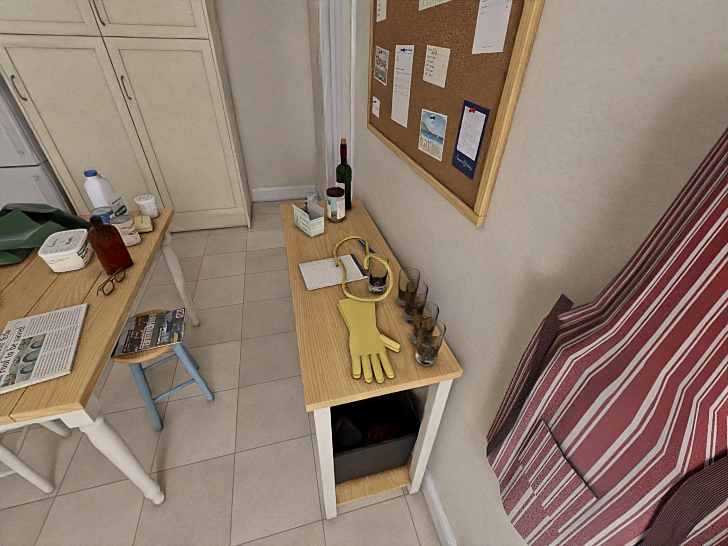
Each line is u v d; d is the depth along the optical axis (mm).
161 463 1362
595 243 451
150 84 2218
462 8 654
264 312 2110
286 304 2177
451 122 748
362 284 1097
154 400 1402
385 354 838
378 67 1172
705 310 286
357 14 1376
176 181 2613
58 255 1145
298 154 3310
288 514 1230
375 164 1403
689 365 305
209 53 2198
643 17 360
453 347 911
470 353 823
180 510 1231
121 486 1290
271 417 1537
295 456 1399
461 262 809
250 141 3125
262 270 2479
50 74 2062
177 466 1354
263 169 3306
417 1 830
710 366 289
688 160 338
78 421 869
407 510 1251
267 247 2744
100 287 1123
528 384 538
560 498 486
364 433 1379
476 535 922
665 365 324
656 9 348
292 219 1463
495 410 746
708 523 324
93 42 2023
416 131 935
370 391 770
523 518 597
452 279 865
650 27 355
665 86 349
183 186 2648
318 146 3113
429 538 1183
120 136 2344
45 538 1153
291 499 1270
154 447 1413
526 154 554
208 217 2900
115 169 2455
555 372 471
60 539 1152
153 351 1265
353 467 1161
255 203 3437
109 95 2196
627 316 356
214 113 2411
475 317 778
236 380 1694
